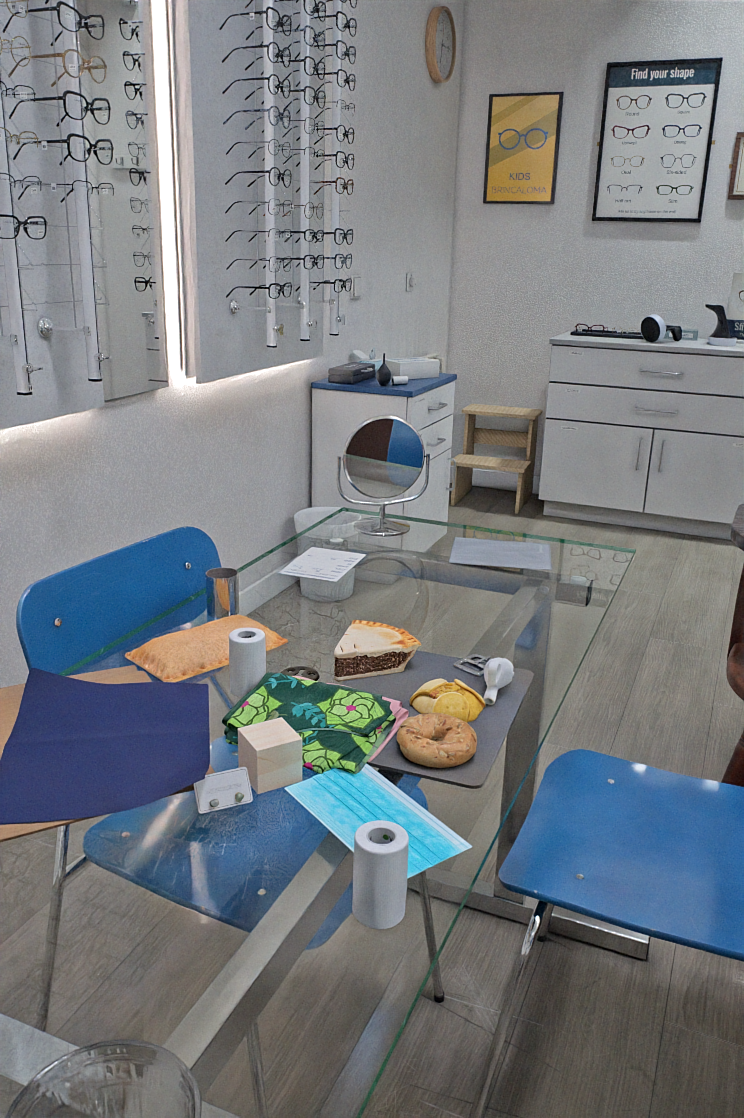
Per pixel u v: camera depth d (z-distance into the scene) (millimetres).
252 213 2753
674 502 4213
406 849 737
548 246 4546
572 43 4244
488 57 4404
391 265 4026
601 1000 1636
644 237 4362
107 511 2476
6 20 1816
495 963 1714
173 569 1466
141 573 1414
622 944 1732
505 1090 1458
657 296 4415
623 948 1734
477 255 4695
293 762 937
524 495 4661
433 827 878
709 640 3145
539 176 4456
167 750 986
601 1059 1518
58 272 2050
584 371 4202
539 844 1333
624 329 4518
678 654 3031
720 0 3971
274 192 2575
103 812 878
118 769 949
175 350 2651
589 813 1410
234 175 2543
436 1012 1602
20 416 2009
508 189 4530
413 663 1213
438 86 4221
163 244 2526
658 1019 1599
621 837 1360
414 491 3482
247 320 2818
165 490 2709
